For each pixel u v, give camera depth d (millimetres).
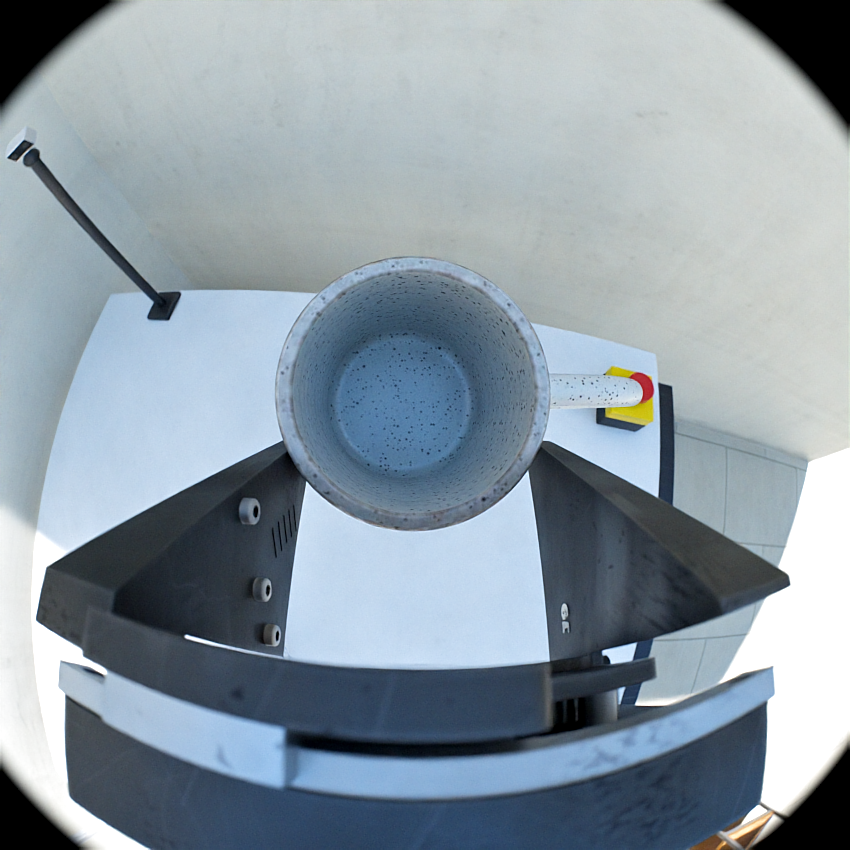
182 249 836
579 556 83
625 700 382
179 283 955
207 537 61
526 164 484
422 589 440
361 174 572
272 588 91
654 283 651
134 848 440
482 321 130
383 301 134
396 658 416
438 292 125
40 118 229
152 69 280
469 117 420
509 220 620
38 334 494
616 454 476
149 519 56
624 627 57
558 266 706
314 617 433
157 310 560
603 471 91
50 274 478
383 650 420
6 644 366
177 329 558
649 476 465
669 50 193
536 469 121
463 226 665
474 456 157
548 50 272
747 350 711
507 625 423
